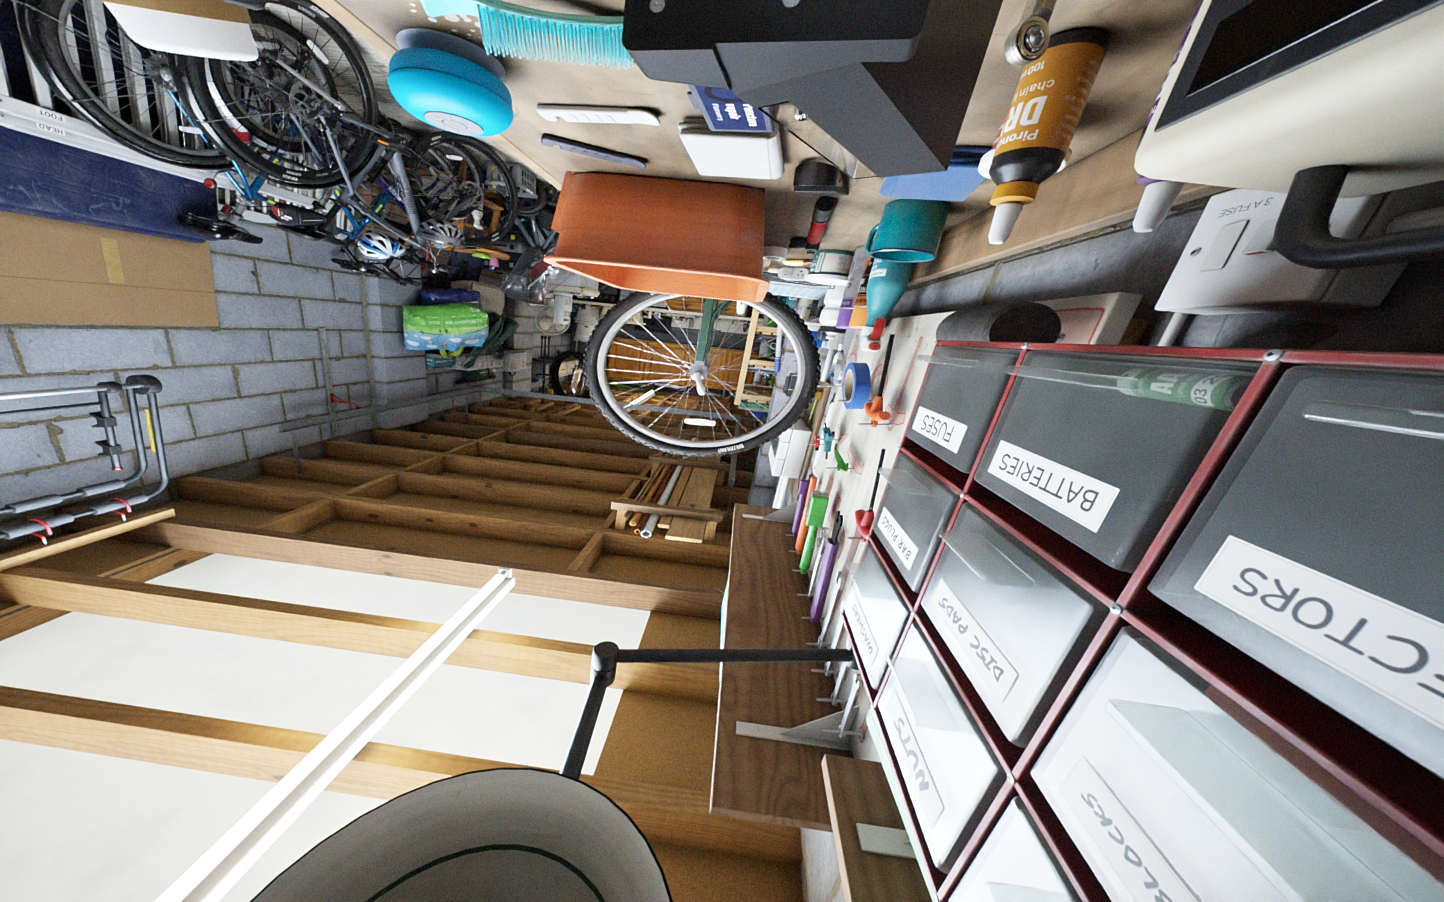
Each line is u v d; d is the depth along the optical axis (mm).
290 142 1793
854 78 157
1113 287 386
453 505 2481
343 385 2997
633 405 4098
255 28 1526
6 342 1597
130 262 1842
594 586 1719
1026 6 235
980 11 194
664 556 2113
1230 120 143
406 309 3126
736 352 6243
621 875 201
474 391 4128
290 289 2532
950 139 221
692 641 1597
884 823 405
